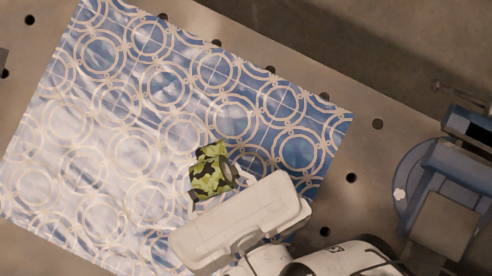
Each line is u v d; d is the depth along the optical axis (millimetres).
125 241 1919
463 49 2777
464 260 1920
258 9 2779
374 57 2777
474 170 1730
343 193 1922
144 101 1924
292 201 1659
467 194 1786
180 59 1925
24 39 1926
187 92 1924
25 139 1923
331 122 1923
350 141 1923
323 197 1922
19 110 1924
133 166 1922
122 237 1920
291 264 1532
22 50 1926
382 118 1924
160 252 1919
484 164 1728
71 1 1928
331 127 1923
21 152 1922
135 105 1924
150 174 1921
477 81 2776
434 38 2778
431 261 1794
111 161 1922
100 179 1921
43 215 1920
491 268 1919
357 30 2778
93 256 1919
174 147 1922
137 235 1920
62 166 1922
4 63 1922
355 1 2779
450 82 2776
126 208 1920
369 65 2777
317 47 2777
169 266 1919
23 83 1925
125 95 1924
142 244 1919
